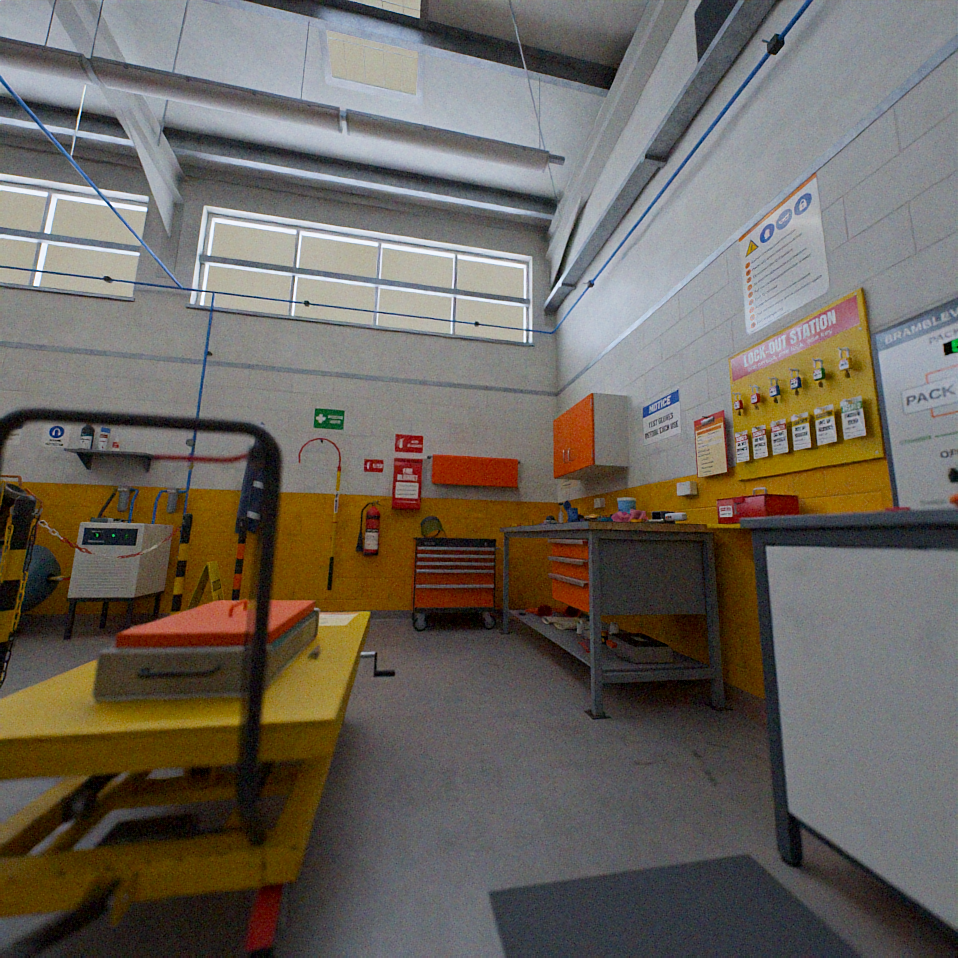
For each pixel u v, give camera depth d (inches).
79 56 102.74
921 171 56.33
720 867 41.19
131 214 168.73
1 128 154.43
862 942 33.86
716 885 38.99
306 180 174.36
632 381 124.99
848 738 37.01
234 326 163.13
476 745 64.63
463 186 176.66
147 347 155.78
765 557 46.27
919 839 31.77
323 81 139.84
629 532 83.04
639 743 66.38
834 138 68.31
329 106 114.01
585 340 159.34
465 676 96.60
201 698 35.63
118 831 32.19
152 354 155.75
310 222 175.94
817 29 72.25
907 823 32.55
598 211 154.01
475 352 181.44
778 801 43.16
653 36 114.84
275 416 161.03
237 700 35.37
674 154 110.45
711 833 46.18
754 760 61.92
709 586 84.66
